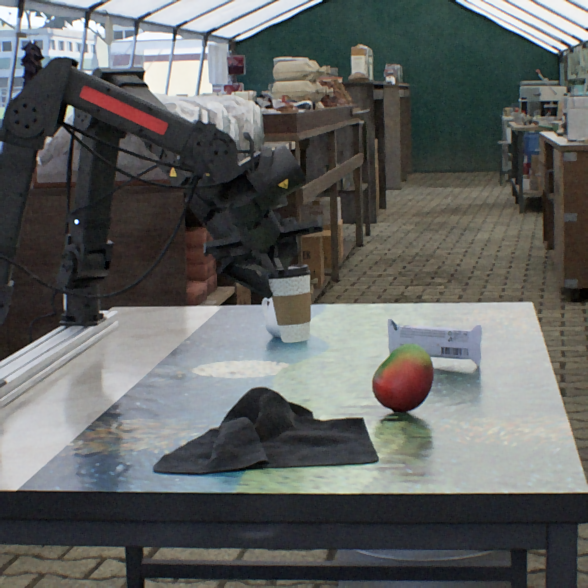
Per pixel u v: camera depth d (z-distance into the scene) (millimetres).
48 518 1593
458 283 8937
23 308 4305
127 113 1964
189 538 1588
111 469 1674
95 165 2464
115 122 1963
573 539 1540
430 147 20876
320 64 20899
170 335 2614
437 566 2938
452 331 2249
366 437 1787
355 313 2809
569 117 8133
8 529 1611
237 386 2136
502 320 2675
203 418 1929
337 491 1557
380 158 14655
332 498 1554
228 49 20940
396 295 8490
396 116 17420
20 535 1611
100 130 2435
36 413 1988
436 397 2020
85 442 1809
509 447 1725
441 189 17432
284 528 1575
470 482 1576
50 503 1591
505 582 3180
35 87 1927
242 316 2810
